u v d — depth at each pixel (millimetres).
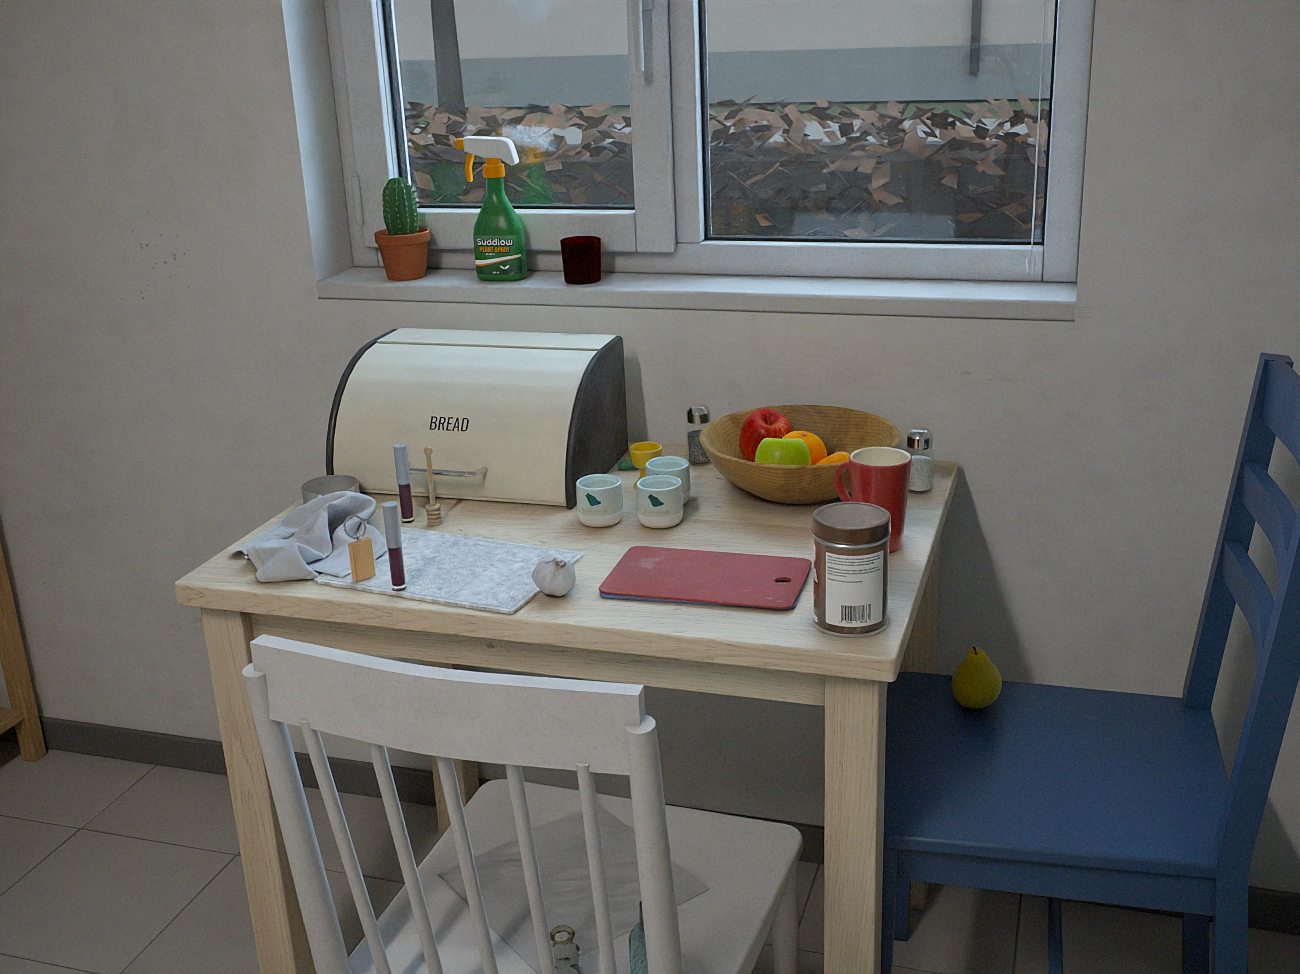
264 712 1264
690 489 1977
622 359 2092
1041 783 1744
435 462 1966
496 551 1777
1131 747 1816
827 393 2087
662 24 2072
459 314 2229
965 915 2217
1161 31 1786
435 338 2116
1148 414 1954
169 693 2697
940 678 2014
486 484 1949
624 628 1559
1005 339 1979
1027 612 2108
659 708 2367
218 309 2364
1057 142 1982
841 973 1648
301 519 1886
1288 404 1641
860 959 1633
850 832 1578
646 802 1157
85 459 2563
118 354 2459
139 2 2213
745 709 2316
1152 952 2117
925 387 2038
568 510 1917
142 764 2761
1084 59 1934
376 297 2264
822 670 1496
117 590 2648
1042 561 2074
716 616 1579
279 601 1689
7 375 2552
